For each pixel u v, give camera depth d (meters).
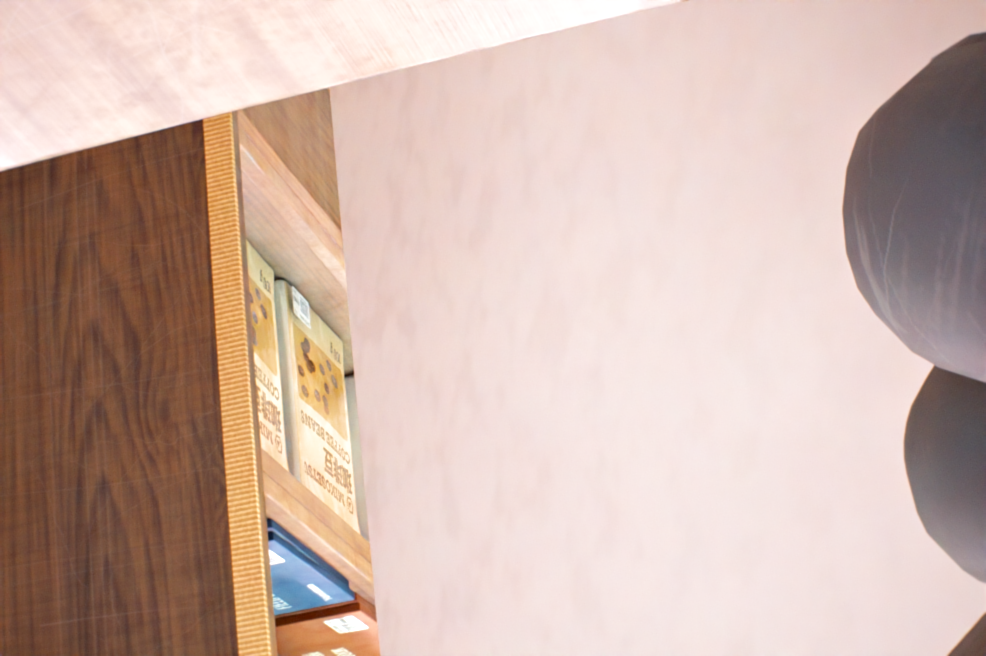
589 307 0.851
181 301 1.389
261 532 1.323
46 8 0.269
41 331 1.410
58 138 0.298
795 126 0.733
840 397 0.697
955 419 0.100
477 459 0.927
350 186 1.080
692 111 0.794
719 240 0.770
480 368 0.932
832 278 0.706
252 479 1.330
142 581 1.326
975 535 0.100
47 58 0.280
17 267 1.434
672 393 0.790
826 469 0.700
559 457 0.862
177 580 1.320
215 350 1.370
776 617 0.718
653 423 0.800
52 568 1.346
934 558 0.646
